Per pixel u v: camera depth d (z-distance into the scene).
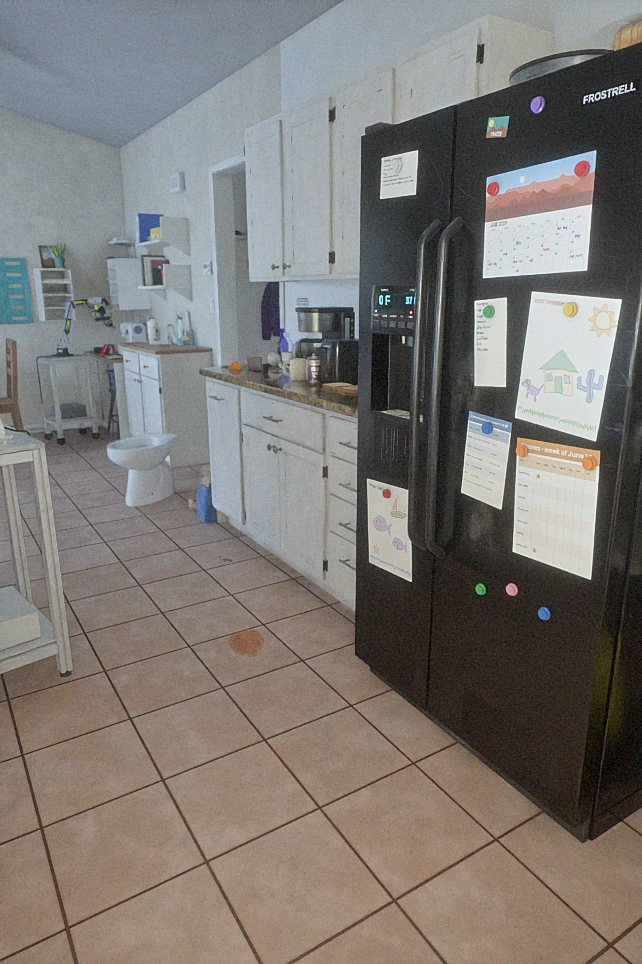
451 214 1.581
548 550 1.471
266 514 3.188
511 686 1.638
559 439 1.400
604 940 1.376
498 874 1.529
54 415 5.937
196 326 5.190
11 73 4.765
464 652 1.773
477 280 1.531
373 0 2.859
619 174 1.198
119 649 2.496
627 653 1.470
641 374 1.248
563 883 1.506
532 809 1.719
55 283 6.132
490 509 1.608
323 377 2.990
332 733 2.017
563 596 1.455
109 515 3.987
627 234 1.202
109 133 5.749
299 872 1.537
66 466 5.108
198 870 1.543
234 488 3.482
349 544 2.559
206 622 2.695
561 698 1.505
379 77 2.420
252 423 3.149
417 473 1.755
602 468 1.321
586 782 1.511
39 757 1.920
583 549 1.390
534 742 1.600
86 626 2.668
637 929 1.397
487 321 1.523
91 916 1.434
